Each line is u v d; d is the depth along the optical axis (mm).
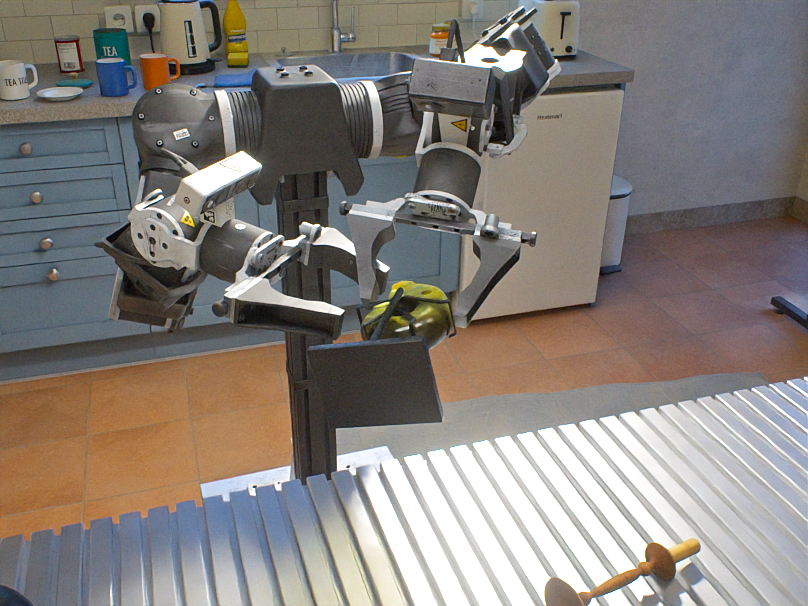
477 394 2565
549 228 2826
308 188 1059
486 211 2718
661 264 3450
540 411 2482
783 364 2737
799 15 3475
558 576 846
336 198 2587
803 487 973
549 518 924
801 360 2761
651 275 3353
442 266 2814
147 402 2514
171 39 2495
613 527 911
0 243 2340
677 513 932
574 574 848
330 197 2579
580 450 1034
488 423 2426
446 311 653
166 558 865
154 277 787
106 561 860
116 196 2369
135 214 715
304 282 1120
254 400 2528
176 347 2724
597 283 3007
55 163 2276
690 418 1108
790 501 951
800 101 3686
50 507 2091
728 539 895
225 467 2238
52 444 2324
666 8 3274
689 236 3726
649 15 3266
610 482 979
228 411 2474
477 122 723
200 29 2520
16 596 787
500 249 684
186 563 859
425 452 2301
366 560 864
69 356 2625
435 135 737
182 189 659
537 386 2608
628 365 2725
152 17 2652
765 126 3692
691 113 3541
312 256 742
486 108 657
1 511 2077
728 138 3661
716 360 2758
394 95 1045
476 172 719
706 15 3342
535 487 970
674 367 2716
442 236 2758
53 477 2196
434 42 2795
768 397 1144
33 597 817
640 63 3353
